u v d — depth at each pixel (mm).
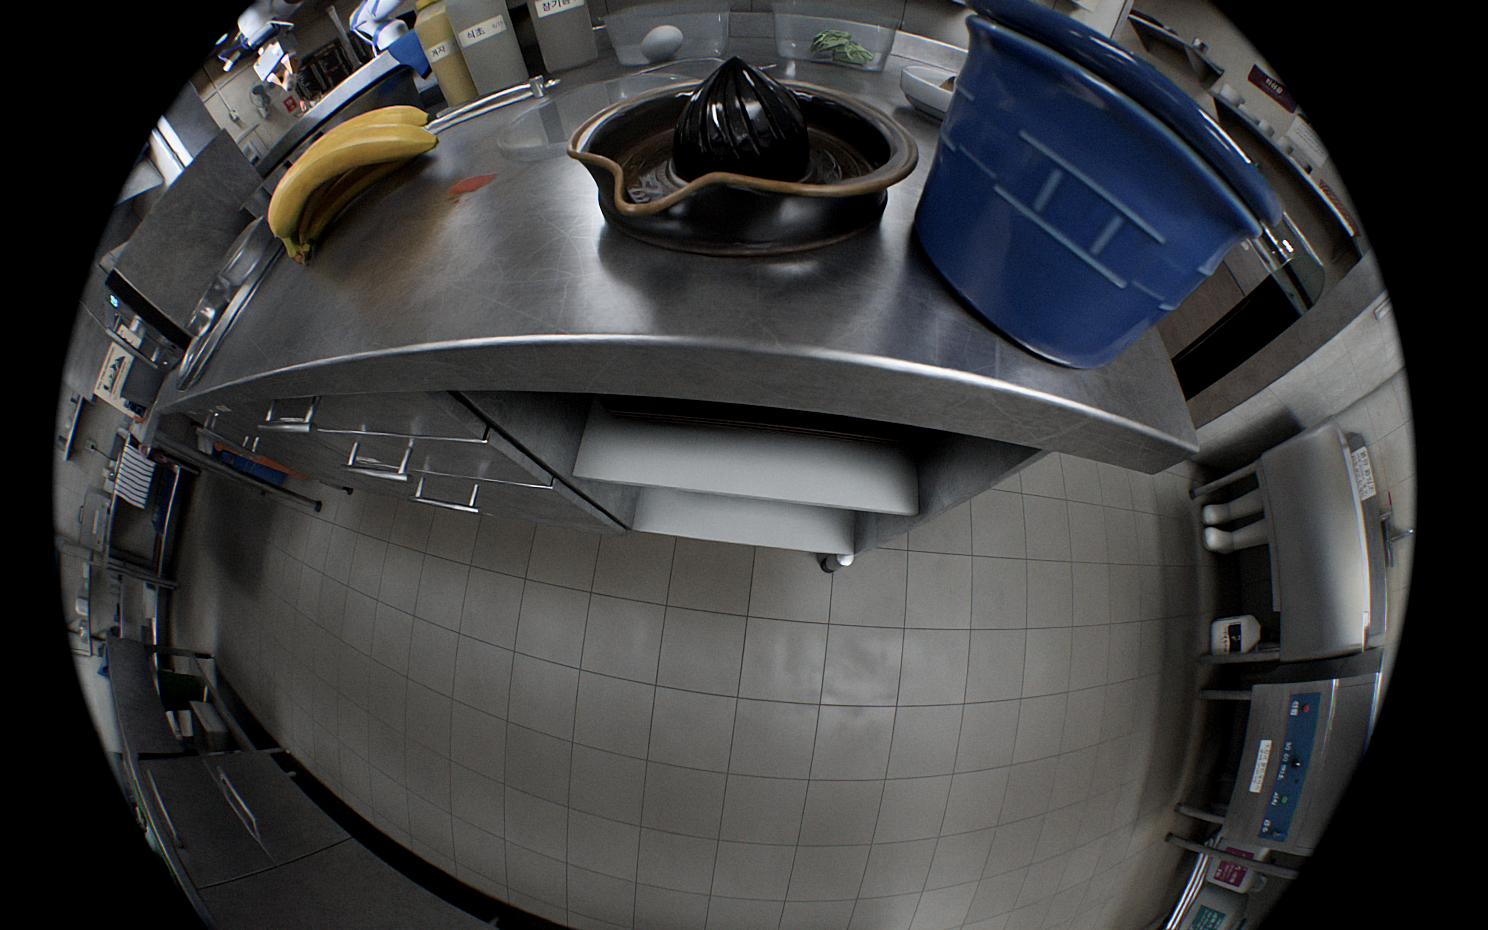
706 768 789
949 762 764
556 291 131
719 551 949
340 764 713
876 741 796
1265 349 410
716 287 128
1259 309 450
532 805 744
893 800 743
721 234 123
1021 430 136
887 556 935
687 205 112
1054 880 570
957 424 143
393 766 741
